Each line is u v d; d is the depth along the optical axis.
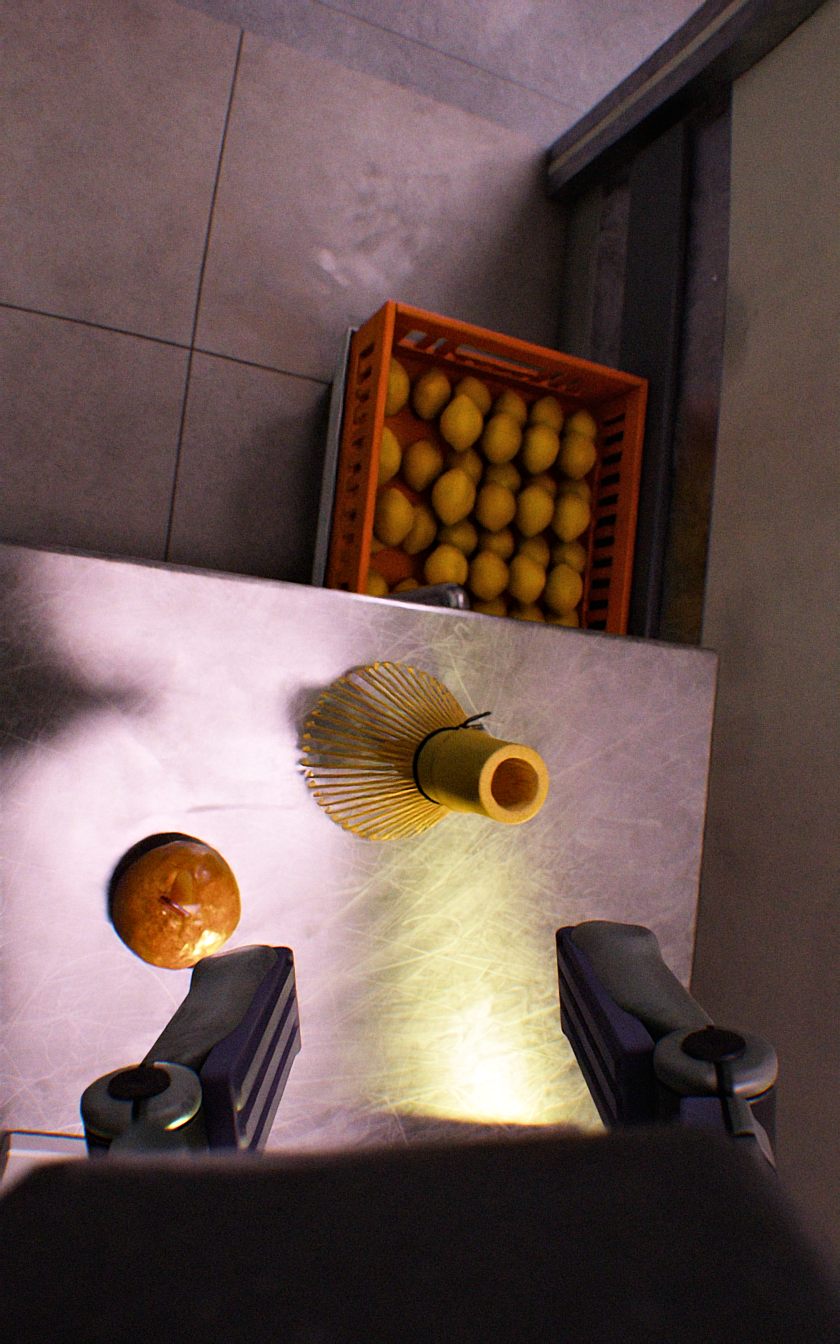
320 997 0.347
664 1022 0.090
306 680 0.347
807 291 0.986
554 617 1.218
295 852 0.344
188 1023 0.099
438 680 0.358
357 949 0.354
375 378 1.045
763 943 0.935
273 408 1.270
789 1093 0.869
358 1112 0.352
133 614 0.320
